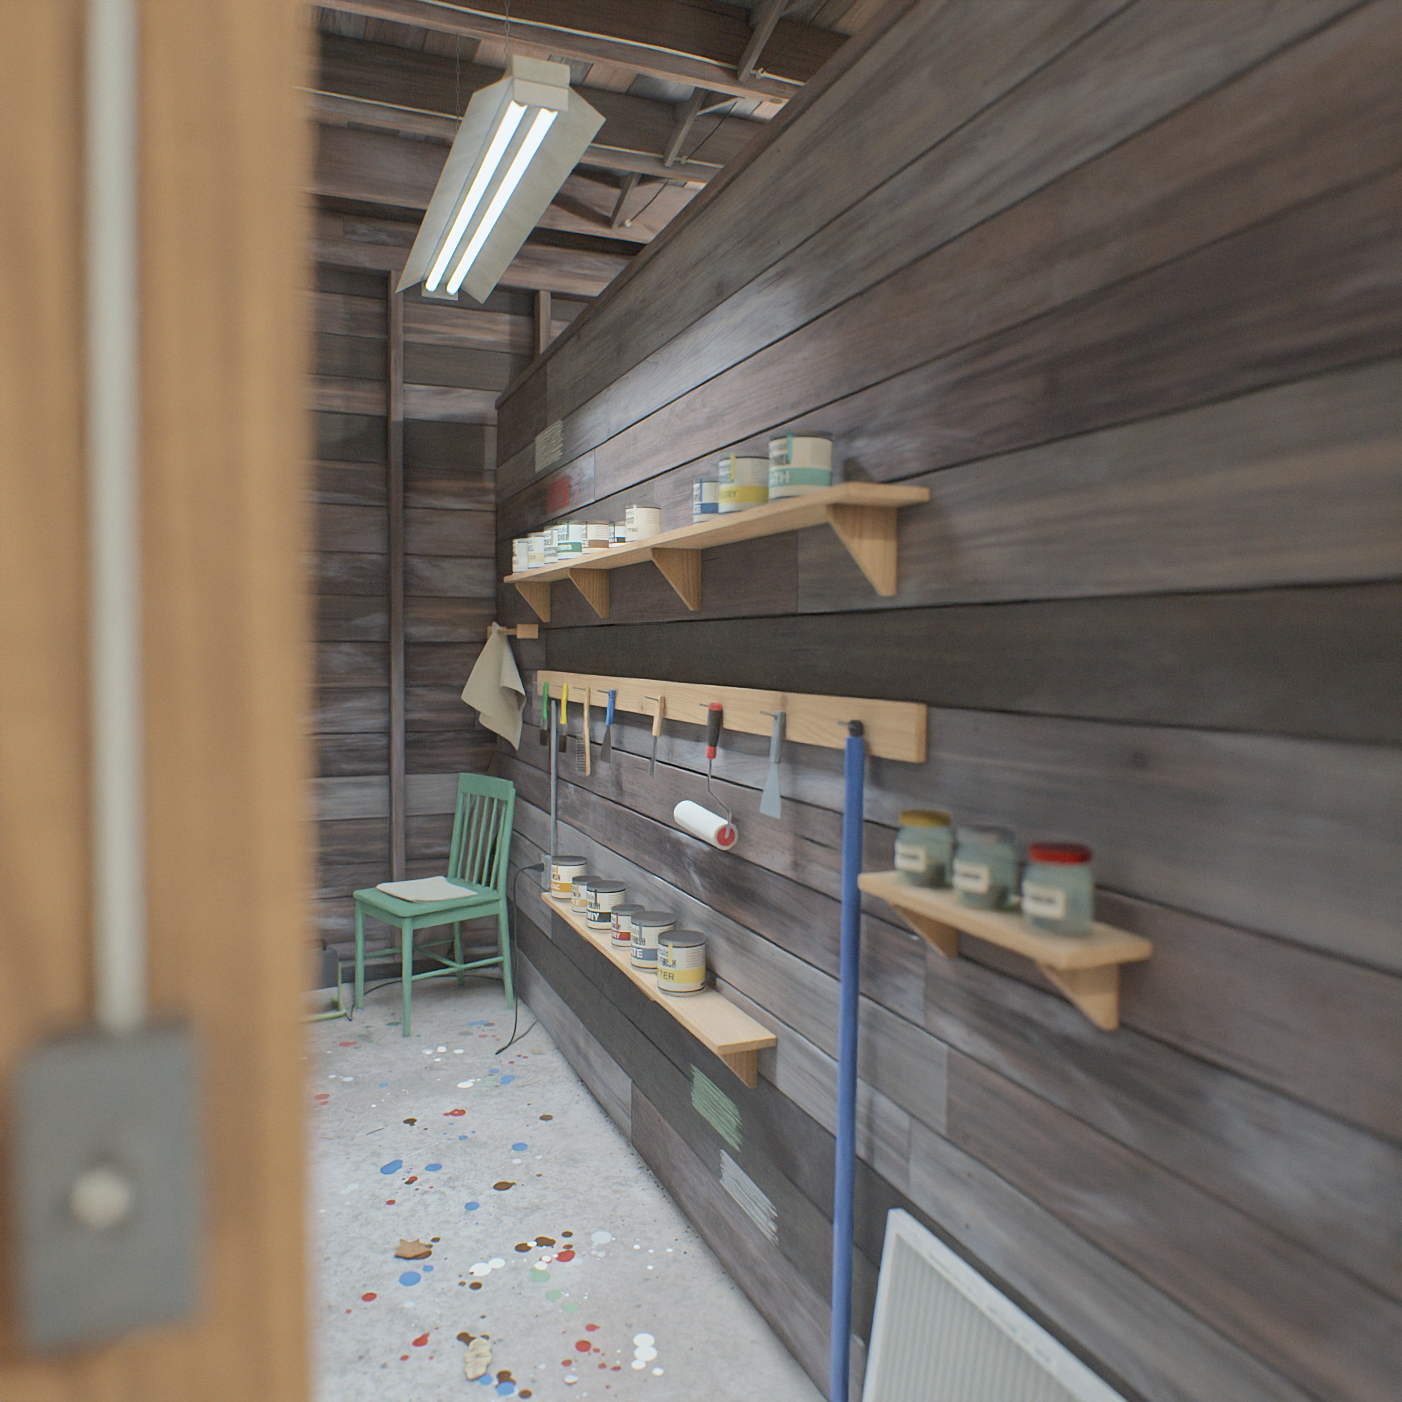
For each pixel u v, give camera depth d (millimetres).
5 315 391
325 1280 2331
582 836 3408
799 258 2012
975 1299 1503
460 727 4648
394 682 4439
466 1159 2899
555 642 3695
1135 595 1350
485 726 4692
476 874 4214
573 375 3450
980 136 1505
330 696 4437
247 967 433
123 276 400
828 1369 1953
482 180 2349
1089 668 1323
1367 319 980
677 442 2604
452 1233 2528
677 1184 2662
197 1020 426
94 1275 371
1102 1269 1306
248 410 425
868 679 1805
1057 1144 1383
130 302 407
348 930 4503
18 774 399
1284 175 1057
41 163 393
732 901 2330
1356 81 983
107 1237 372
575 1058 3515
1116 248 1268
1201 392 1158
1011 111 1442
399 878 4480
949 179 1574
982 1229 1529
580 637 3408
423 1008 4114
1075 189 1331
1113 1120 1288
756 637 2208
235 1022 432
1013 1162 1465
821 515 1824
